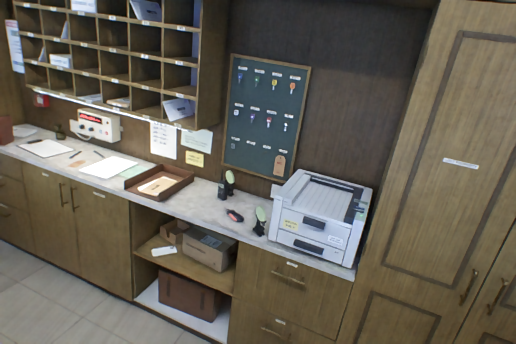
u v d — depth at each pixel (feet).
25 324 6.682
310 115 5.700
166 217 7.424
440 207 4.007
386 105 5.174
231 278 6.290
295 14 5.263
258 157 6.306
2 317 6.761
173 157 7.186
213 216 5.752
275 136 6.027
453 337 4.487
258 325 5.861
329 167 5.870
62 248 7.503
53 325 6.741
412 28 4.710
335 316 5.142
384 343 4.951
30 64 6.968
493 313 4.171
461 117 3.615
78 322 6.879
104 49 5.905
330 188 5.685
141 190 6.169
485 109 3.505
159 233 7.291
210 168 6.896
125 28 6.366
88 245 7.076
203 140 6.735
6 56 7.911
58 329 6.674
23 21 6.621
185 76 6.187
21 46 6.712
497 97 3.431
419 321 4.608
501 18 3.213
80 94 6.651
